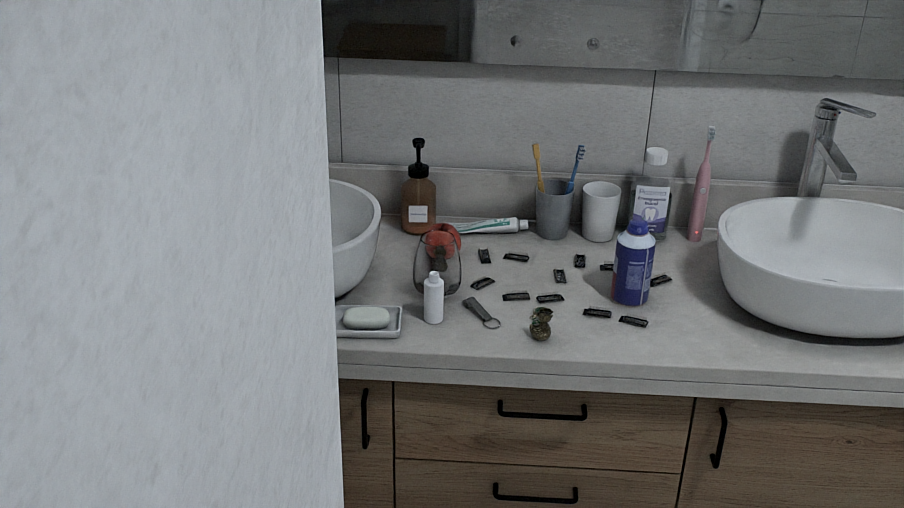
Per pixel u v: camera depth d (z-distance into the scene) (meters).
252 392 0.253
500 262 1.845
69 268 0.147
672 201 1.953
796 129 1.887
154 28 0.173
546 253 1.878
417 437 1.703
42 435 0.141
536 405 1.654
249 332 0.247
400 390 1.655
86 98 0.148
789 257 1.831
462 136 1.934
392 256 1.856
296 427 0.308
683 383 1.584
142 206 0.173
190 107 0.194
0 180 0.126
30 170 0.133
